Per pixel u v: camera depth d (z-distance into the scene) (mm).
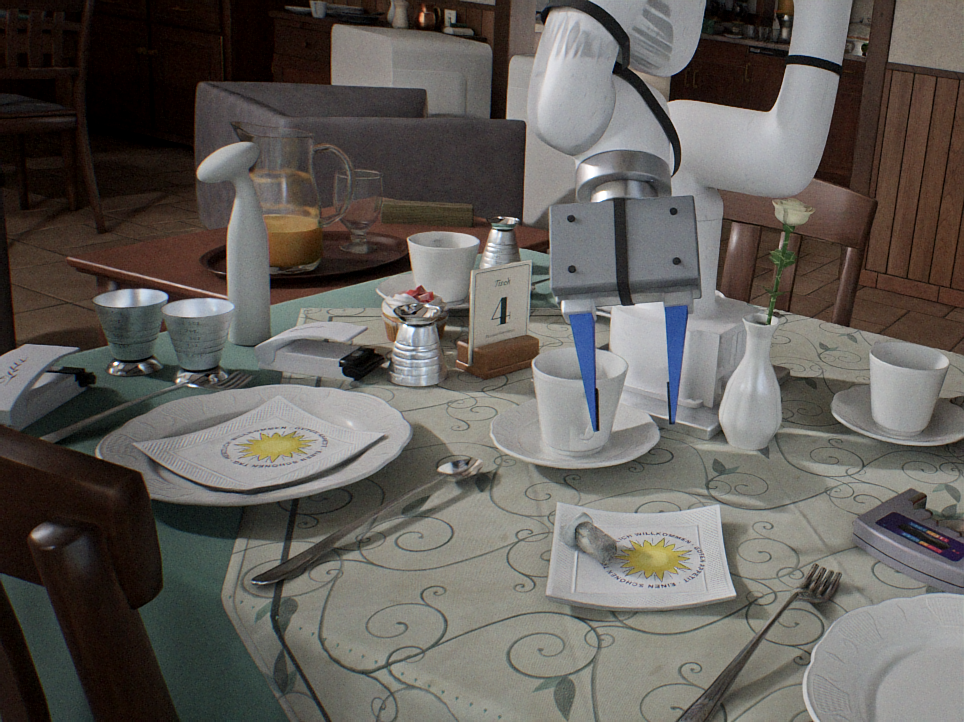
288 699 605
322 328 949
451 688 560
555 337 1127
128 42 5149
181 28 5011
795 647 634
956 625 656
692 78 7003
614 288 769
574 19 774
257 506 714
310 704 598
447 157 2796
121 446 737
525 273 1023
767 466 878
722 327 960
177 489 696
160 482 703
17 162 3848
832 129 6675
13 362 800
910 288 4304
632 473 834
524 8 4909
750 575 707
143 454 739
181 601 630
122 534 464
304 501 728
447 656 584
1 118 3411
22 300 3005
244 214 965
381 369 978
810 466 889
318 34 4733
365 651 581
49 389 809
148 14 5066
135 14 5088
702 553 722
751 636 639
